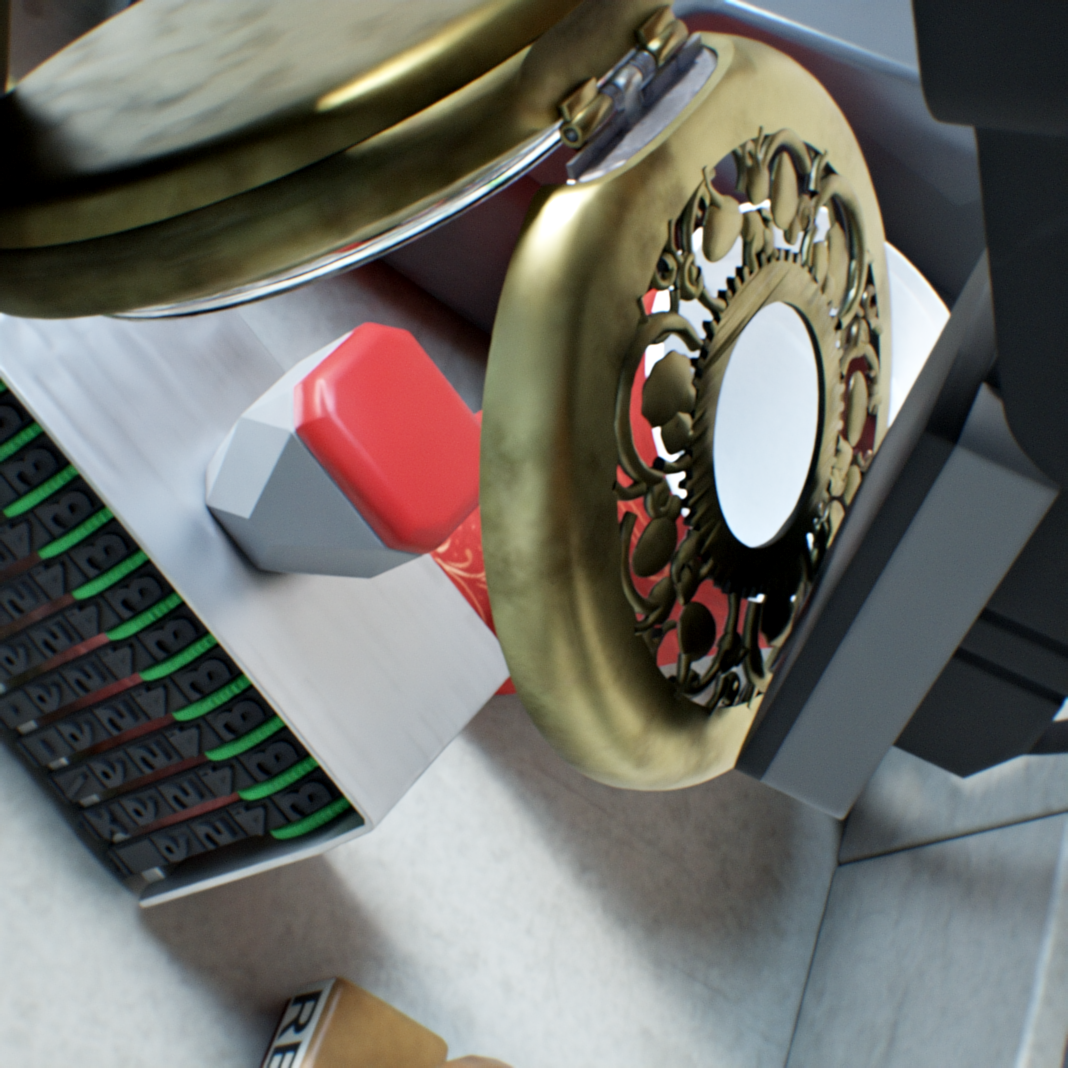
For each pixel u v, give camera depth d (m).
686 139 0.139
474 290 0.524
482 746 0.522
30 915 0.455
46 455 0.400
